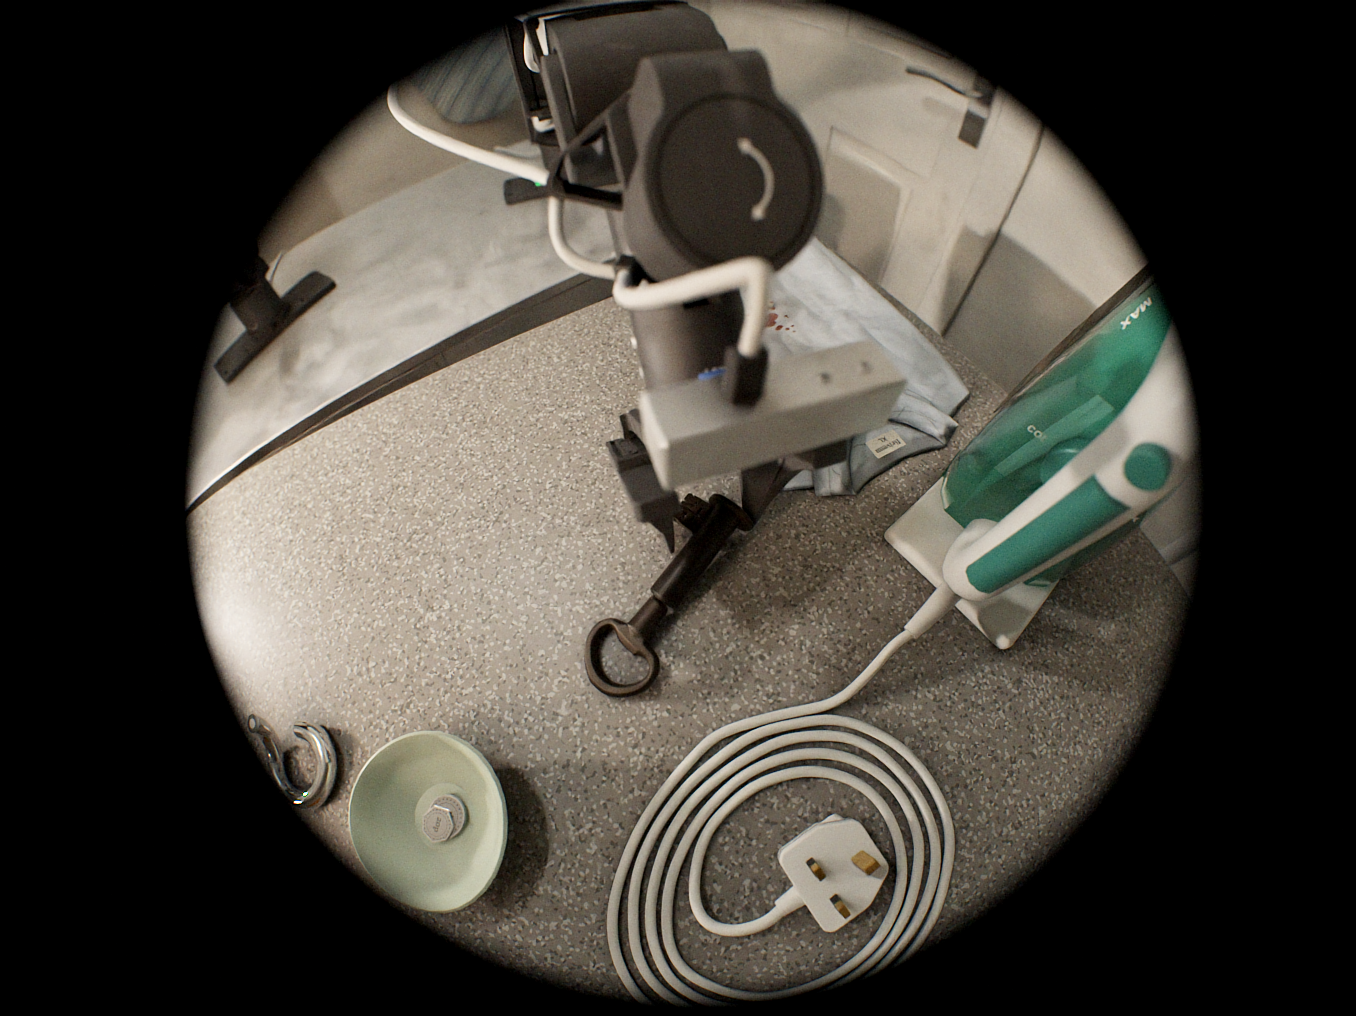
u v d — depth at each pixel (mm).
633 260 178
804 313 422
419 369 487
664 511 194
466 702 271
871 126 749
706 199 121
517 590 306
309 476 355
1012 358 694
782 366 150
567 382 397
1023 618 276
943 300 745
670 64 107
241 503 343
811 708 262
